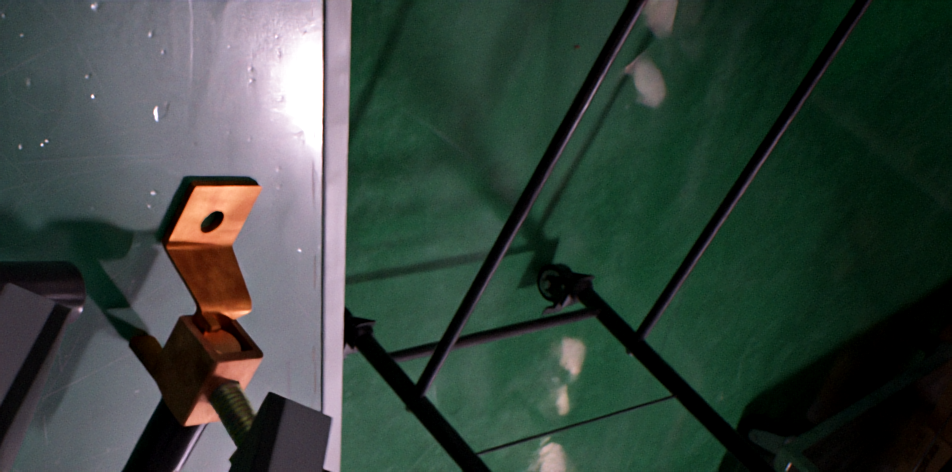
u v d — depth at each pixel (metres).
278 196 0.554
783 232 2.951
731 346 3.233
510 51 2.012
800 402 3.772
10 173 0.468
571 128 1.800
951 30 2.720
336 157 0.556
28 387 0.135
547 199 2.347
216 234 0.543
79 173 0.486
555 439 3.059
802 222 2.968
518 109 2.122
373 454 2.647
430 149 2.072
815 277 3.218
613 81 2.208
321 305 0.626
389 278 2.254
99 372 0.570
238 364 0.532
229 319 0.545
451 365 2.569
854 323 3.571
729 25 2.278
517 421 2.890
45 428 0.577
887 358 3.912
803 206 2.915
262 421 0.145
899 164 3.031
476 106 2.059
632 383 3.074
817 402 3.849
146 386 0.594
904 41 2.646
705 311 3.017
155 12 0.454
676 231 2.683
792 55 2.455
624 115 2.295
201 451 0.654
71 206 0.495
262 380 0.640
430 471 2.832
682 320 2.984
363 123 1.945
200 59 0.479
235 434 0.531
